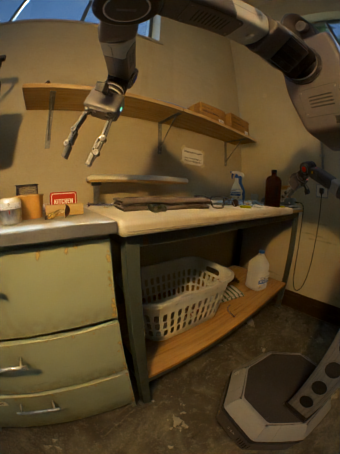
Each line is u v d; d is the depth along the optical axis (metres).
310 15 0.449
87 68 0.725
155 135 1.070
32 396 0.302
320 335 0.887
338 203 0.937
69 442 0.308
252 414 0.355
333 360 0.259
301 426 0.232
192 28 1.012
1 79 0.462
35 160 0.717
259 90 1.262
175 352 0.708
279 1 0.556
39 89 0.483
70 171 0.835
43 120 0.688
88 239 0.391
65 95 0.592
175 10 0.132
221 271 1.023
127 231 0.397
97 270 0.399
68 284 0.362
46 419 0.321
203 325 0.894
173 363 0.643
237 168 1.589
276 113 1.204
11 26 0.306
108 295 0.424
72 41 0.603
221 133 1.221
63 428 0.372
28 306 0.310
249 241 1.651
